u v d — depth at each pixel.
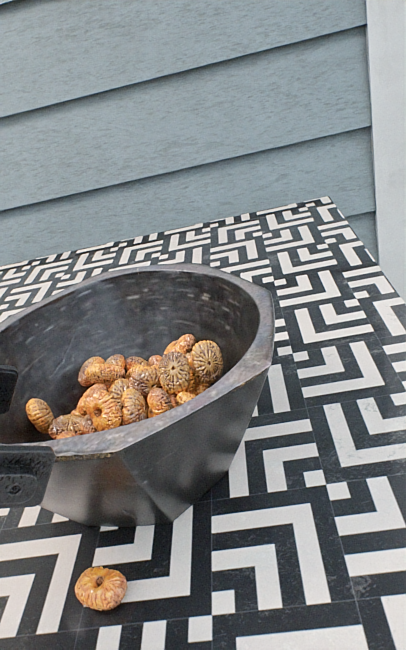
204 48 0.848
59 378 0.431
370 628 0.256
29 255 1.046
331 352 0.462
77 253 0.865
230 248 0.729
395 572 0.277
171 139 0.925
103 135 0.926
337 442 0.367
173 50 0.850
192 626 0.277
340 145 0.932
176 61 0.857
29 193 0.977
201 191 0.977
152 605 0.293
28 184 0.970
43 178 0.964
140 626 0.284
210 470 0.326
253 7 0.820
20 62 0.867
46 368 0.427
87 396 0.349
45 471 0.245
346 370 0.435
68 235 1.025
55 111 0.911
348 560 0.289
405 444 0.352
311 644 0.256
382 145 0.916
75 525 0.356
